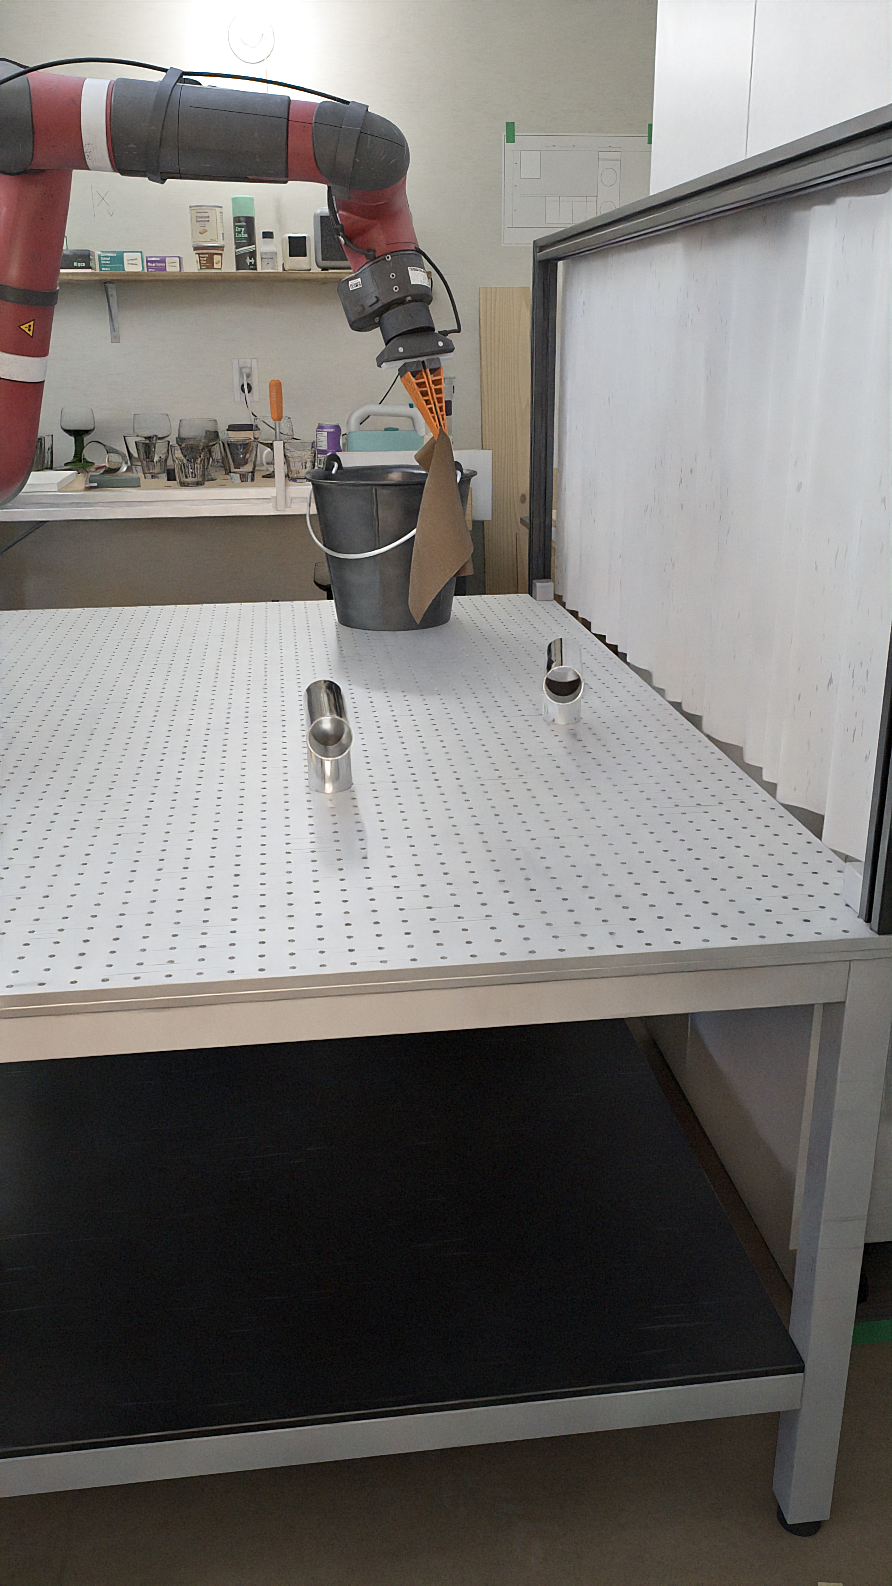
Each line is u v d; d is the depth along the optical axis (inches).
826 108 52.47
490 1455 57.10
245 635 88.35
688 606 68.14
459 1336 51.44
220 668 79.48
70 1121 65.88
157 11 125.84
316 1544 52.96
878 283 46.07
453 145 133.16
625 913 45.11
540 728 66.65
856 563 47.33
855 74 49.77
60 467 137.10
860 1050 45.22
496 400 139.87
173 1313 52.79
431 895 46.72
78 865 49.68
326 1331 51.76
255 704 71.52
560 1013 43.15
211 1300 53.49
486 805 55.69
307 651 83.64
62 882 48.12
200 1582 51.38
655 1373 49.51
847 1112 46.06
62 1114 66.48
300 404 139.91
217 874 48.72
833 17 51.42
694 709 68.89
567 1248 56.36
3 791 57.97
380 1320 52.31
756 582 58.73
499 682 75.66
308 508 91.68
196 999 40.81
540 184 135.43
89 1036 41.20
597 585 86.97
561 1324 52.02
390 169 53.96
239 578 145.43
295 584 146.45
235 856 50.41
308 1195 60.01
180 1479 56.04
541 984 42.68
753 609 60.74
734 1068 69.76
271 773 60.07
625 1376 49.38
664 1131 64.61
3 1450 46.37
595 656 81.65
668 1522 53.80
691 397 65.96
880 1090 45.91
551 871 48.73
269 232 128.80
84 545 142.08
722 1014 71.32
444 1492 55.29
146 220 131.94
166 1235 57.40
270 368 138.28
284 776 59.64
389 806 55.68
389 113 131.41
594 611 87.75
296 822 53.92
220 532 143.45
